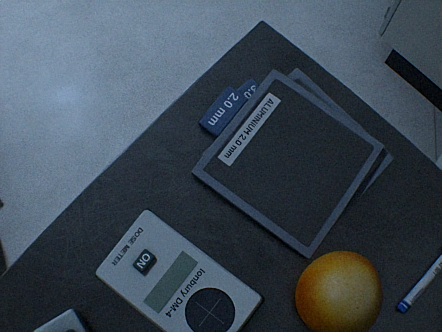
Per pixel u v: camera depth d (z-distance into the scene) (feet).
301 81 1.794
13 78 5.140
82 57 5.203
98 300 1.577
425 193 1.684
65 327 1.479
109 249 1.631
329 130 1.709
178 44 5.237
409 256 1.615
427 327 1.536
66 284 1.593
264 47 1.867
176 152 1.736
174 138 1.753
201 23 5.321
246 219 1.662
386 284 1.587
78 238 1.642
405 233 1.640
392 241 1.632
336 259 1.484
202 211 1.671
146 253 1.514
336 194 1.637
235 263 1.616
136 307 1.481
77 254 1.625
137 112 4.990
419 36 4.379
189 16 5.352
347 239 1.637
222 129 1.714
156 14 5.366
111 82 5.101
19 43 5.283
